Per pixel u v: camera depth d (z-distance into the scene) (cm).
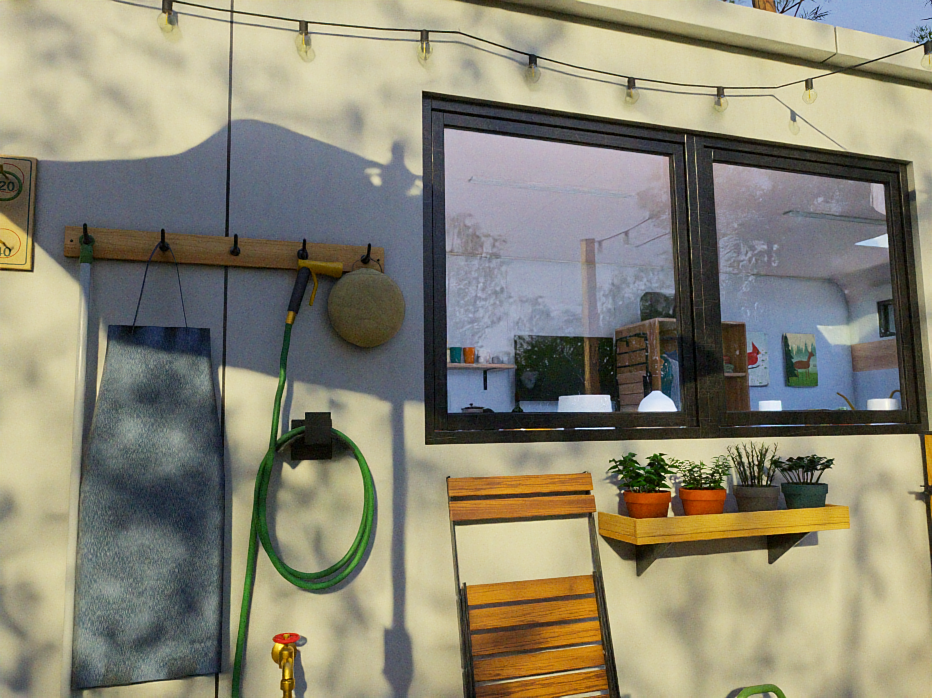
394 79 194.7
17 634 152.7
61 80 167.5
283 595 170.9
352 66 191.2
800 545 221.4
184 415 162.9
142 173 171.0
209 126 177.3
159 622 157.2
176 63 176.4
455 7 203.1
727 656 208.6
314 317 180.6
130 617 155.1
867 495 232.1
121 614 154.6
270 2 185.8
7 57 164.3
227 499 169.2
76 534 154.0
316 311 180.9
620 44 220.1
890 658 227.9
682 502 197.8
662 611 203.3
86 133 168.0
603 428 225.6
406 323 188.2
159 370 163.1
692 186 226.2
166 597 157.9
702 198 226.9
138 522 157.6
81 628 152.6
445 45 200.8
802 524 198.1
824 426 232.8
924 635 233.4
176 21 177.5
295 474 174.9
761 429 224.5
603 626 184.5
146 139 172.2
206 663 159.9
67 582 152.4
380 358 184.9
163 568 158.6
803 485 204.0
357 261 184.1
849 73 250.3
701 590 208.2
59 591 156.1
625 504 203.3
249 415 172.9
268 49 184.3
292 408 176.4
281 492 173.3
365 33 193.4
